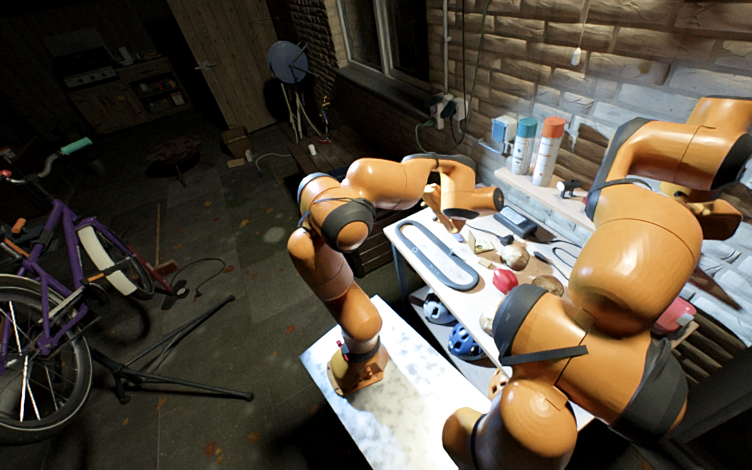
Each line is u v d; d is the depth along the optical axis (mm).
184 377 1907
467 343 1363
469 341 1362
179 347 2070
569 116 1009
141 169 4240
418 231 1341
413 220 1376
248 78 4239
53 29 4981
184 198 3505
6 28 4723
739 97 478
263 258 2602
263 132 4619
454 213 858
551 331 376
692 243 348
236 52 4013
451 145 1678
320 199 624
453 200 850
